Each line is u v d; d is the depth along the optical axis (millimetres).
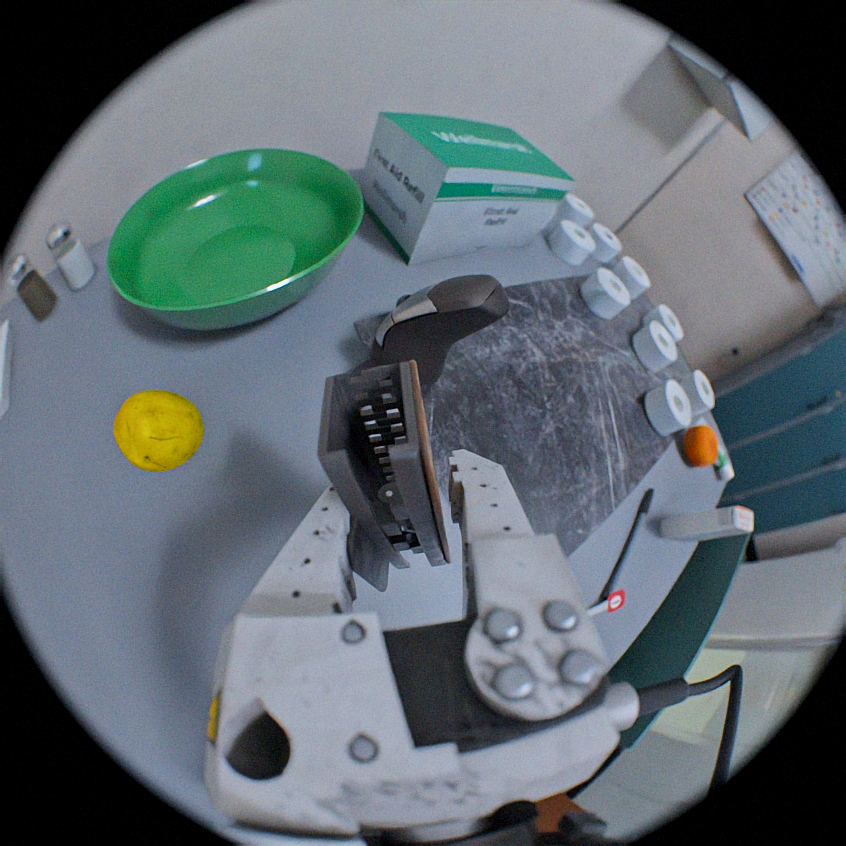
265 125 234
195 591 170
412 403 80
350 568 81
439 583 229
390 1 128
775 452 1033
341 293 284
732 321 1334
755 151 673
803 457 880
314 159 243
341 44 170
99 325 192
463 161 221
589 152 490
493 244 361
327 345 263
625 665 277
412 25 168
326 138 295
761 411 1067
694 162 1040
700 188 1110
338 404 91
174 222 218
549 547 59
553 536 61
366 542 96
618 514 305
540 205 318
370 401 99
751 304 1179
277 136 257
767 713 402
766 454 1086
